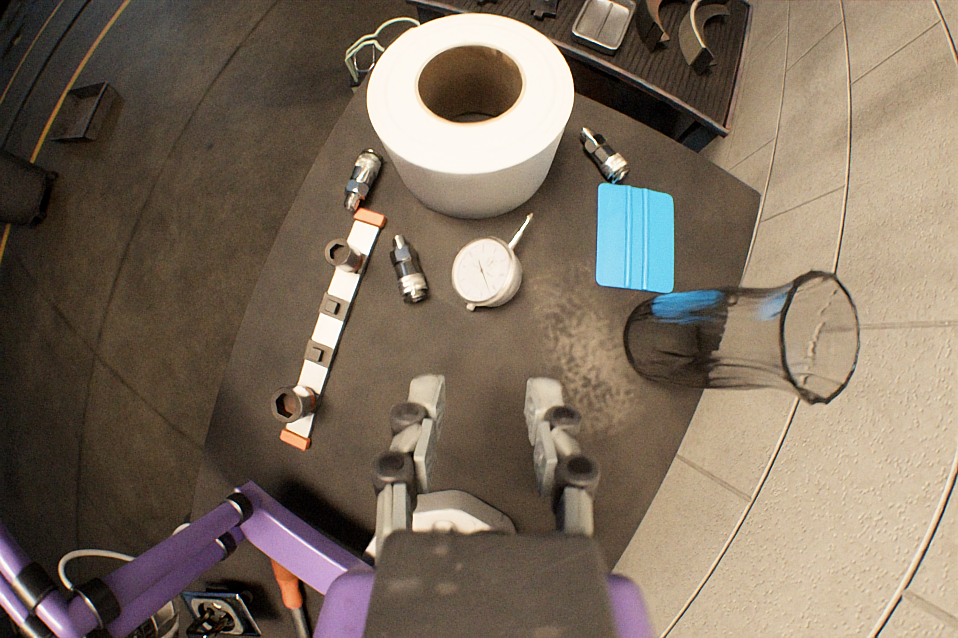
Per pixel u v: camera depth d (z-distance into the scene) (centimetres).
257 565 34.3
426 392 14.1
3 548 6.1
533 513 34.3
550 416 12.9
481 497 34.4
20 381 135.6
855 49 30.8
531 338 34.7
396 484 10.0
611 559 34.1
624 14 54.7
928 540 11.4
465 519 29.6
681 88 54.6
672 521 43.0
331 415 34.7
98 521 132.9
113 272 136.2
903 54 20.8
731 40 54.9
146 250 136.2
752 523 29.9
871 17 25.9
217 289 135.2
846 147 33.1
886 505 16.4
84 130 126.1
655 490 34.2
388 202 35.2
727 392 45.4
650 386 34.5
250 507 23.6
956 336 14.6
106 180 137.7
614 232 34.4
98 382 134.8
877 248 25.9
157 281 135.7
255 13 139.2
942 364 15.5
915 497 14.1
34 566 7.0
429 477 11.7
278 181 136.1
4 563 5.7
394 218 35.1
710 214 34.9
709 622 27.0
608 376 34.6
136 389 134.5
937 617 7.5
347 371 34.8
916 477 14.7
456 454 34.5
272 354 34.9
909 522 13.7
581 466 10.7
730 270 34.7
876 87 26.9
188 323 135.0
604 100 98.2
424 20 59.8
